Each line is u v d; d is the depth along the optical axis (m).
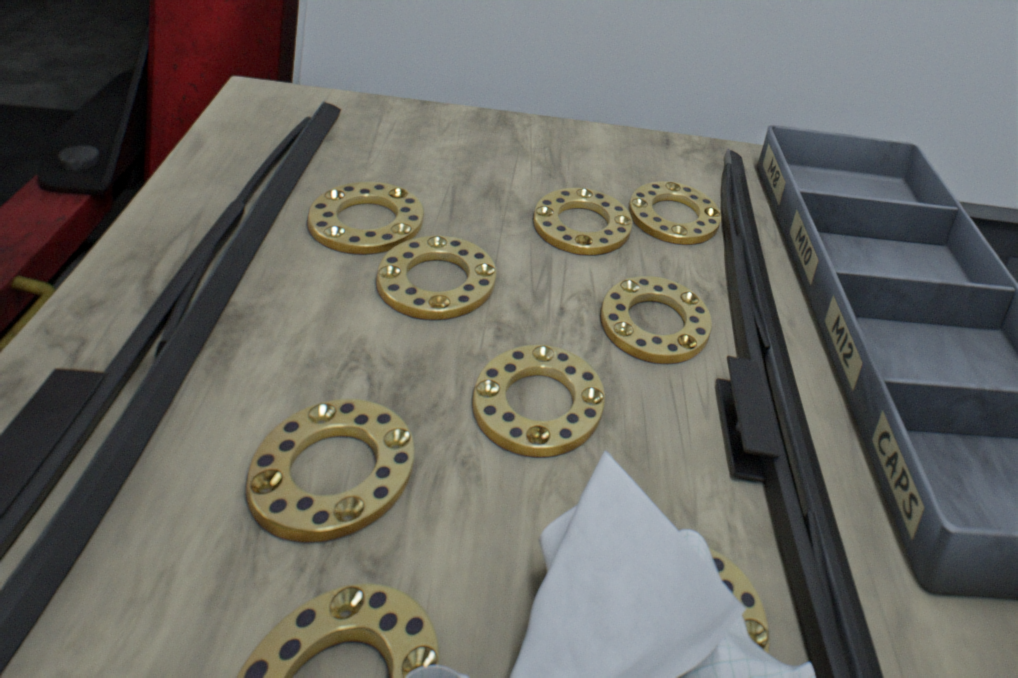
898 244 0.620
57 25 2.324
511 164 0.610
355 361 0.434
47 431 0.359
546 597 0.317
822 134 0.676
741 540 0.392
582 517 0.325
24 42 2.226
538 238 0.545
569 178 0.609
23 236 1.490
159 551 0.345
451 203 0.558
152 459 0.374
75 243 1.582
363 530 0.362
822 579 0.372
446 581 0.351
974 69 0.792
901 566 0.399
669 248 0.563
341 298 0.468
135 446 0.370
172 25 1.626
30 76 2.104
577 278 0.519
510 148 0.628
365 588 0.337
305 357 0.430
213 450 0.381
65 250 1.553
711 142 0.697
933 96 0.797
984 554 0.385
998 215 0.862
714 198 0.626
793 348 0.506
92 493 0.351
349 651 0.326
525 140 0.641
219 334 0.433
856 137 0.682
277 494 0.362
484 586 0.352
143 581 0.336
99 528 0.350
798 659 0.354
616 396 0.447
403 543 0.360
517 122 0.661
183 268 0.447
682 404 0.452
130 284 0.451
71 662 0.318
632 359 0.472
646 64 0.751
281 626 0.323
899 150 0.692
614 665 0.305
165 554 0.344
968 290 0.543
